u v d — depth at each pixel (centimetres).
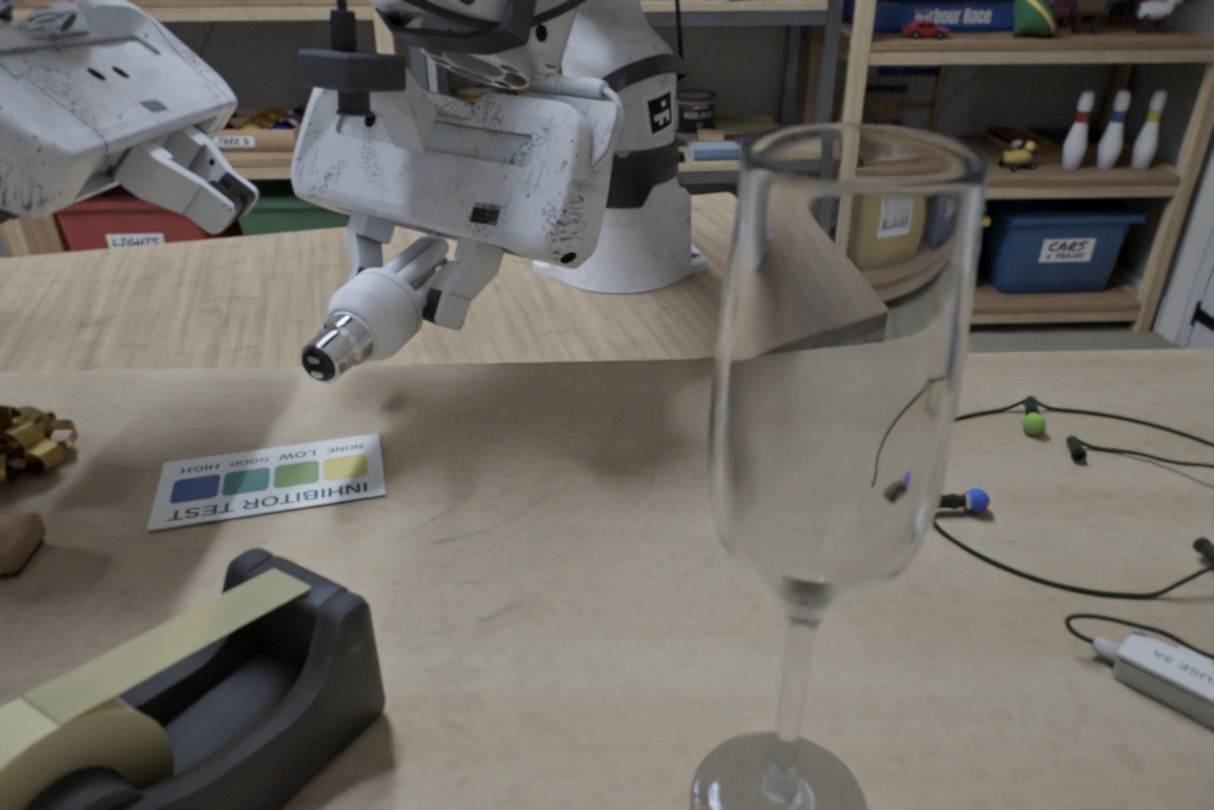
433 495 46.4
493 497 46.2
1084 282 237.1
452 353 83.5
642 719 34.1
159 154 42.4
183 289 96.5
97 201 215.1
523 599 39.7
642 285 95.1
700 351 83.7
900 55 201.3
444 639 37.6
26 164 35.1
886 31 210.7
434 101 47.0
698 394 55.2
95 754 26.1
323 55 42.1
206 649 32.6
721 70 242.5
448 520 44.6
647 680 35.7
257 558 33.4
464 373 57.6
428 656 36.8
